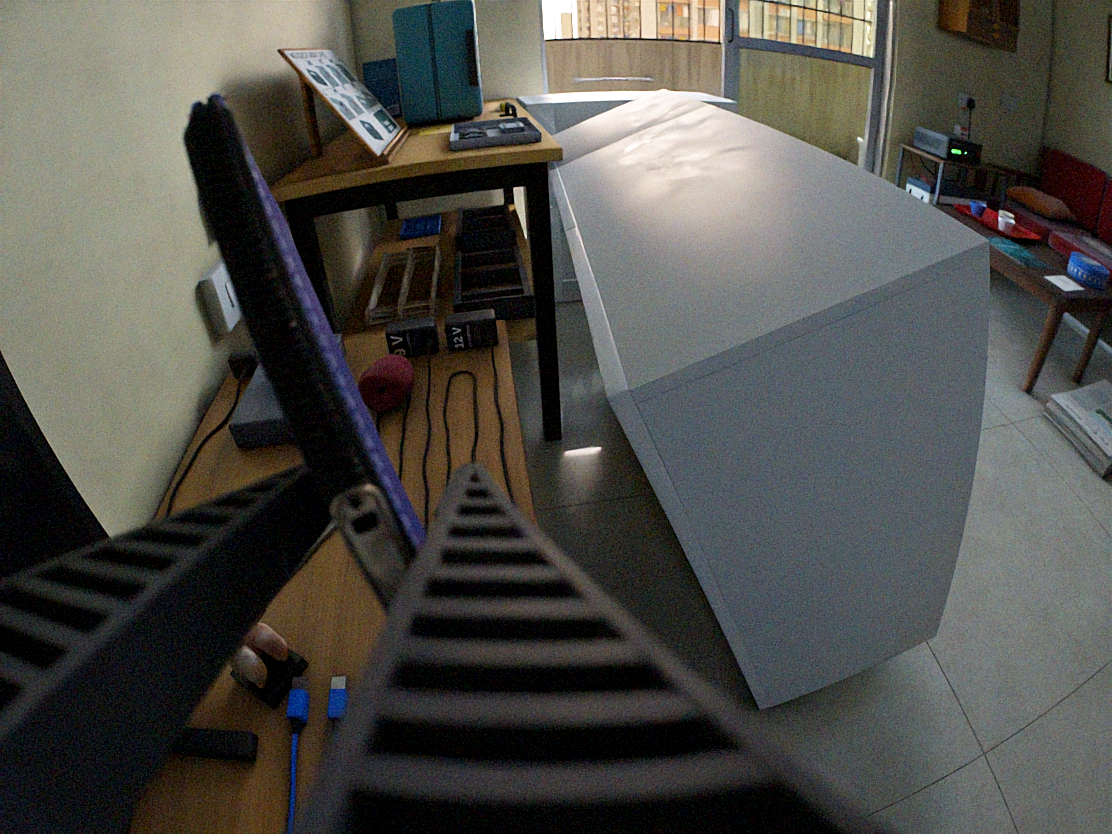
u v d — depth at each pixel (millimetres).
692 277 491
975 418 460
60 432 401
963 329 394
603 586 1101
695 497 489
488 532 77
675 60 3050
